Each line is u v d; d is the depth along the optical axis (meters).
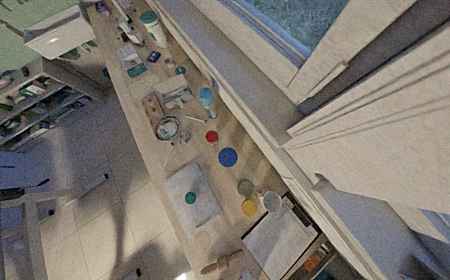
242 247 0.441
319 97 0.248
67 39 0.908
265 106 0.322
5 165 1.325
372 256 0.217
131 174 1.275
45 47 0.864
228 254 0.435
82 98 1.386
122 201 1.192
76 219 1.143
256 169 0.529
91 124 1.474
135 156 1.336
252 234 0.450
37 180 1.266
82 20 0.880
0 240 0.495
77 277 0.995
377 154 0.147
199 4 0.404
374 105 0.123
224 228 0.462
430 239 0.203
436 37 0.072
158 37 0.707
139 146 0.571
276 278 0.407
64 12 0.913
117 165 1.307
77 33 0.917
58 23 0.938
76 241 1.083
